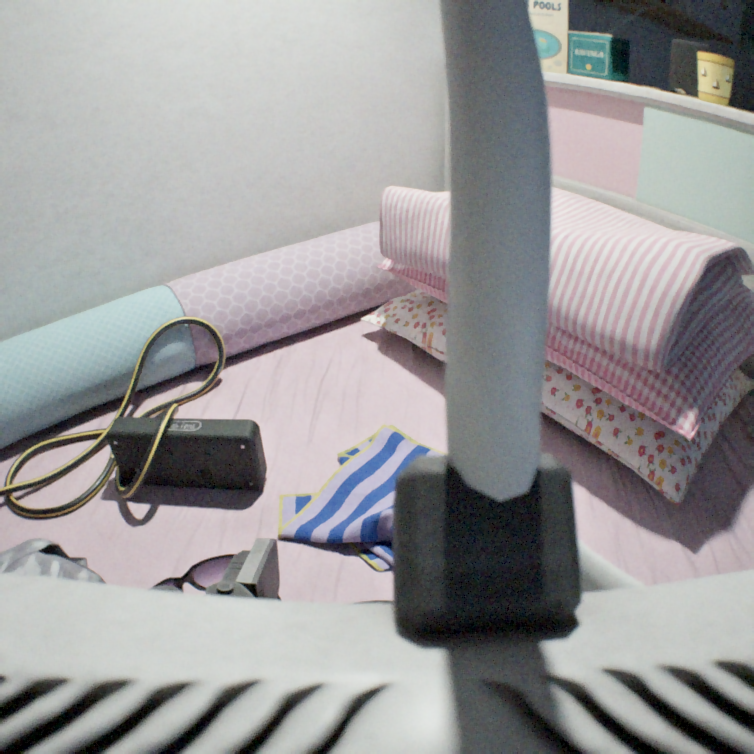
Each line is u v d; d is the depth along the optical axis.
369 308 1.013
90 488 0.623
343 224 1.121
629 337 0.523
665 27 1.585
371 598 0.516
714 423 0.631
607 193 0.894
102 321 0.741
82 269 0.814
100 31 0.647
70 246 0.783
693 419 0.510
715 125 0.678
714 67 0.659
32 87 0.623
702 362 0.533
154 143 0.800
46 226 0.741
